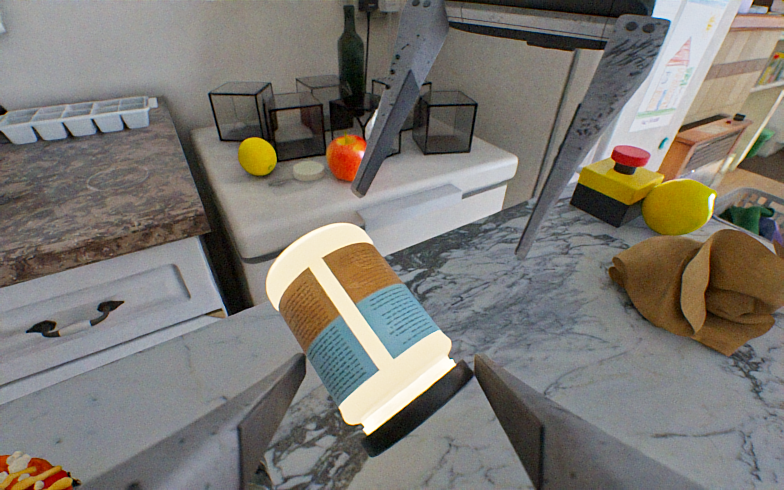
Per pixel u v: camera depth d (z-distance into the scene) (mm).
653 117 882
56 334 407
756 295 259
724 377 260
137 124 643
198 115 894
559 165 156
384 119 193
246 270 553
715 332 284
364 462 209
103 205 428
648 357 273
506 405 118
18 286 382
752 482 202
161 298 482
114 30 727
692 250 320
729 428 229
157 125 661
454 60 954
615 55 154
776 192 2530
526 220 429
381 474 204
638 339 287
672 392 249
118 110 622
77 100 754
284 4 863
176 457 74
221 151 718
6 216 404
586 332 292
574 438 83
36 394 236
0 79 674
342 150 580
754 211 1789
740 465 210
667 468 70
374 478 202
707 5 744
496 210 802
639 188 389
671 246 327
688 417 234
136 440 215
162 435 218
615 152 408
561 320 302
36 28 665
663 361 270
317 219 549
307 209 546
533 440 95
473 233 404
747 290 261
